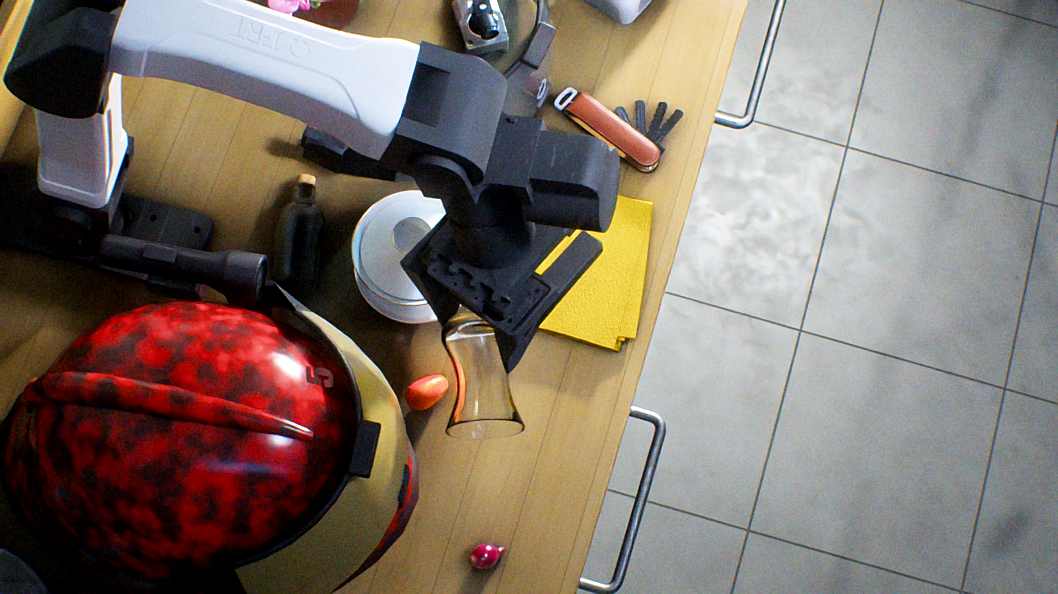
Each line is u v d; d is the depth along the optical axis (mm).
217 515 1136
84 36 961
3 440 1331
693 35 1475
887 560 2218
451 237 1188
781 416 2287
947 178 2412
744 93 2458
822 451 2270
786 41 2489
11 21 1371
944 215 2392
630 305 1380
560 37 1474
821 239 2378
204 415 1124
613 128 1424
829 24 2500
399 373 1366
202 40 987
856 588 2205
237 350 1159
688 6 1485
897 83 2466
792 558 2219
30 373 1365
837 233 2381
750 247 2374
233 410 1125
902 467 2262
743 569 2214
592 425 1351
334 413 1174
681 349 2320
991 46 2488
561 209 1076
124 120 1445
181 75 1014
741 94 2458
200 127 1443
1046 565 2215
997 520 2236
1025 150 2428
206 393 1139
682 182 1426
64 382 1140
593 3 1482
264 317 1223
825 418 2286
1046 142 2433
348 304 1387
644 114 1440
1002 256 2370
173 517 1134
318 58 1003
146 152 1435
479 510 1327
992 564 2215
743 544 2225
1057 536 2228
